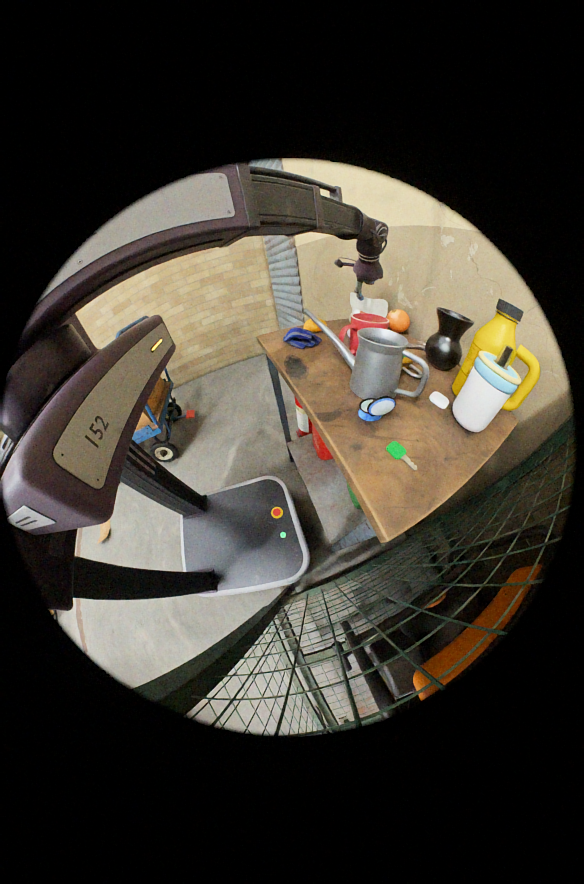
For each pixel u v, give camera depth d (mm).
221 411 1536
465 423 203
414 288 341
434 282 269
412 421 239
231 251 1058
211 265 1111
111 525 978
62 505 55
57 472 53
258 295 1525
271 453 1195
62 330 62
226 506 750
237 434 1340
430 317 353
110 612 554
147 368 180
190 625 594
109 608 571
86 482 75
